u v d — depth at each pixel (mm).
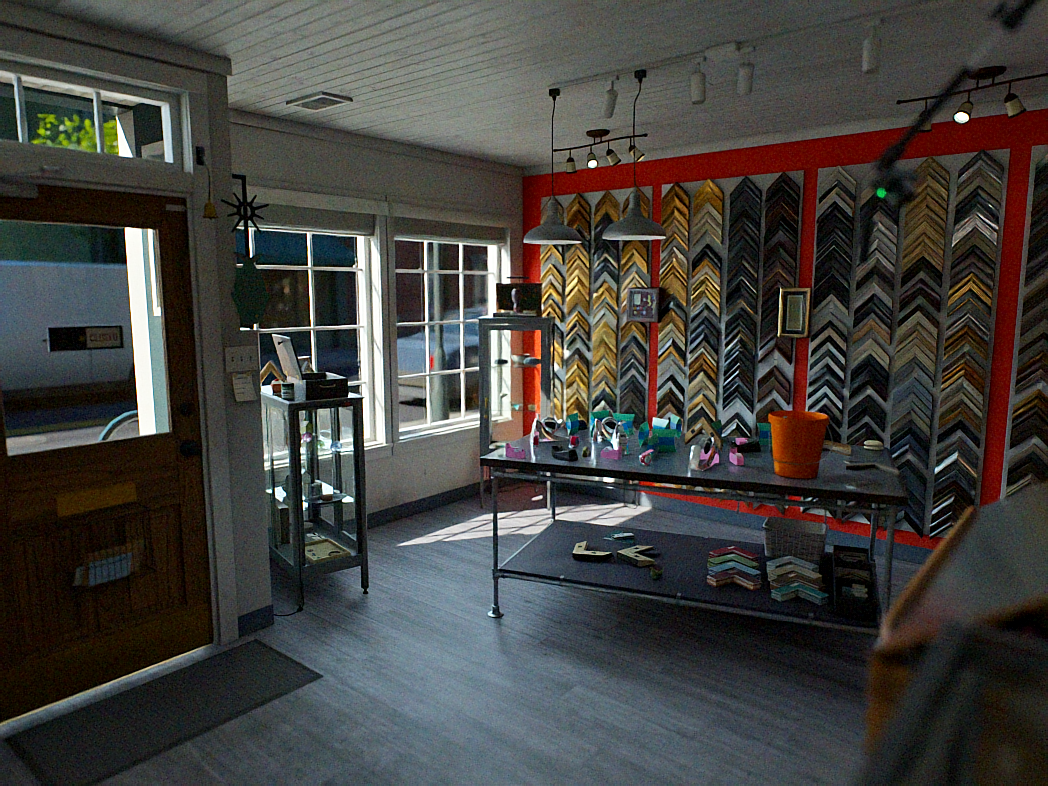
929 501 4516
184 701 3055
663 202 5419
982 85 3780
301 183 4640
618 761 2671
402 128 4753
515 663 3377
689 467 3471
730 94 3943
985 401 4270
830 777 2582
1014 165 4073
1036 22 2899
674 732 2847
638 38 3065
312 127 4646
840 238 4676
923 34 3025
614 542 4237
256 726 2890
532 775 2595
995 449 4274
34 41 2744
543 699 3078
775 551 3977
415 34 3020
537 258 6266
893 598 4086
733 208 5096
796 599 3449
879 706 1443
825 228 4714
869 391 4668
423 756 2702
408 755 2708
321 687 3174
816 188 4755
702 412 5400
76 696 3104
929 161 4302
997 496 4293
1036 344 4066
